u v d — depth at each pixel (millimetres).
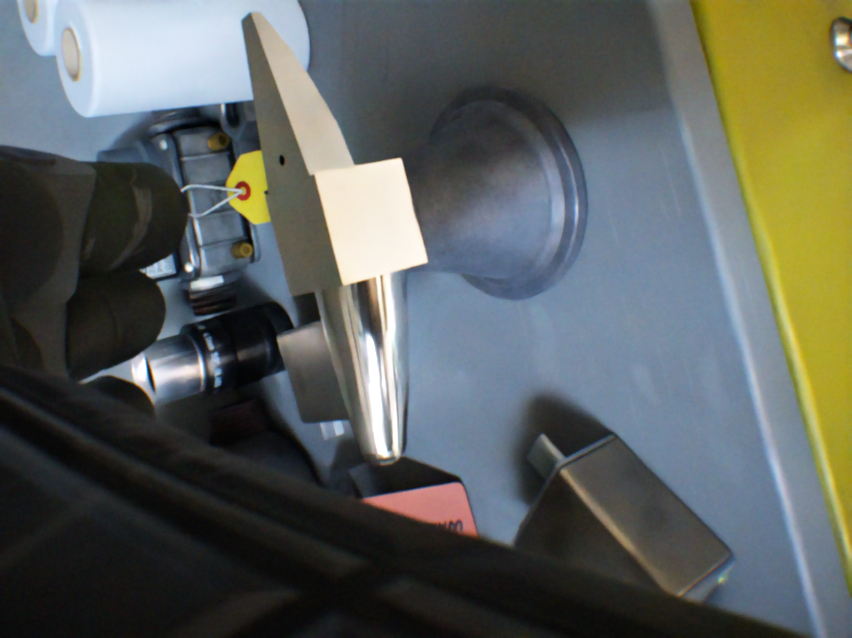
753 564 233
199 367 401
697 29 237
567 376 278
